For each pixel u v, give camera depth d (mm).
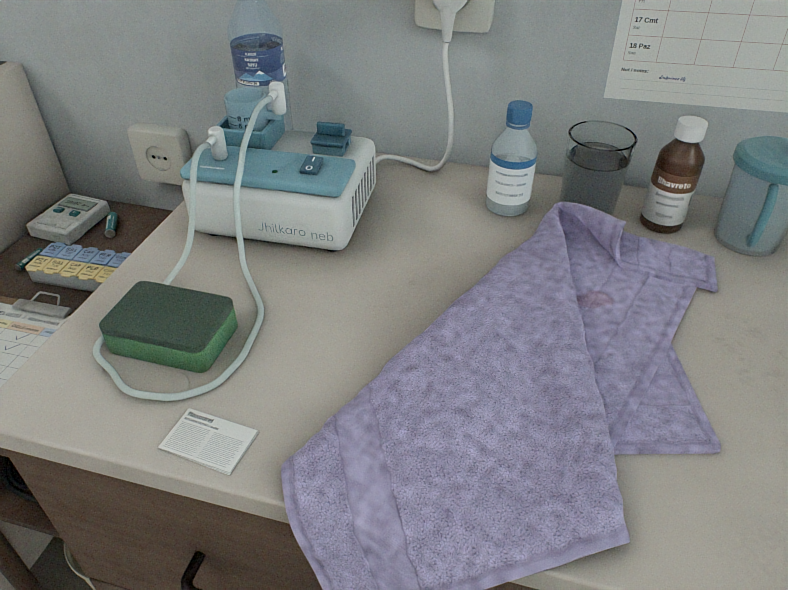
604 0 655
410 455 448
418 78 760
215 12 777
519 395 484
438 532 412
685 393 503
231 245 661
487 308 551
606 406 489
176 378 521
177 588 615
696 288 608
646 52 674
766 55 646
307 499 429
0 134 876
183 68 838
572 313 545
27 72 911
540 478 434
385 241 666
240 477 450
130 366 531
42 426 484
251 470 454
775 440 473
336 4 731
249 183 608
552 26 684
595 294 589
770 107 676
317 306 588
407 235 675
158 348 517
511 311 551
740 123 694
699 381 518
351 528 420
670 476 450
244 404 500
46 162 964
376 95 789
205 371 524
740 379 519
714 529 419
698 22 644
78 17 832
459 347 517
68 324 570
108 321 526
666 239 669
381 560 418
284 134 700
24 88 901
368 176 681
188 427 480
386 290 606
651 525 421
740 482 446
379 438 460
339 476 437
